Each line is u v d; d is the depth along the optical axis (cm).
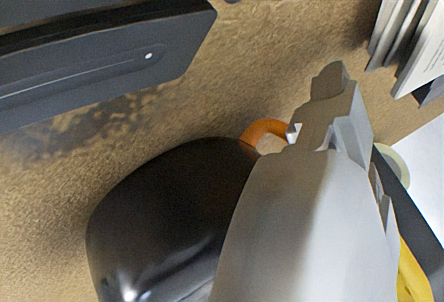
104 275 28.4
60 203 27.1
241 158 27.4
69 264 36.2
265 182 18.4
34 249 30.6
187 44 18.0
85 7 14.2
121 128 23.4
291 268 16.1
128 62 17.4
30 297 38.0
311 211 16.6
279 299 16.1
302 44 24.3
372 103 38.8
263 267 16.6
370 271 18.5
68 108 18.0
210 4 16.9
